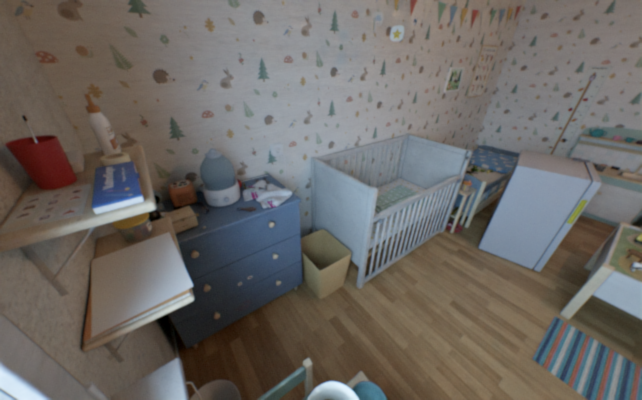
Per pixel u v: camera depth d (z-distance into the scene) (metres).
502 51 2.962
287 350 1.427
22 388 0.316
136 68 1.046
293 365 1.357
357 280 1.793
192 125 1.269
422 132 2.646
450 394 1.244
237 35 1.219
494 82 3.189
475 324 1.576
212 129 1.336
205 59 1.181
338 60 1.631
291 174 1.801
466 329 1.546
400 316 1.622
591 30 2.475
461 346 1.454
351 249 1.755
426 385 1.278
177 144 1.264
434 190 1.882
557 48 2.703
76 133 1.014
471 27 2.351
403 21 1.827
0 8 0.715
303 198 1.981
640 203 2.320
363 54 1.734
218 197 1.234
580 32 2.537
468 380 1.300
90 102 0.624
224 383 1.070
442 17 2.065
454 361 1.381
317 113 1.710
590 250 2.203
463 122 3.139
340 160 2.054
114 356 0.633
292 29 1.367
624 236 1.671
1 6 0.727
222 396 1.121
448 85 2.543
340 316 1.619
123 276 0.654
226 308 1.389
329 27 1.494
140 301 0.587
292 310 1.655
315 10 1.399
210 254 1.171
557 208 1.719
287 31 1.356
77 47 0.922
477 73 2.800
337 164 1.990
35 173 0.481
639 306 1.327
